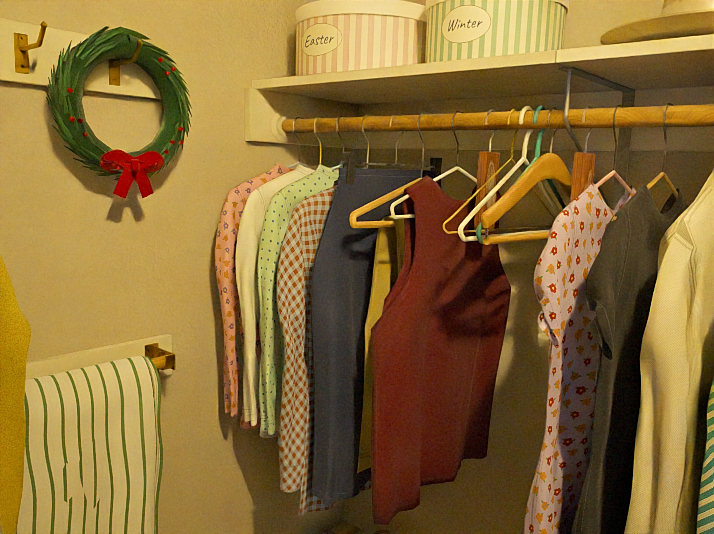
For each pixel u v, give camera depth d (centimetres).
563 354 93.6
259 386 132.4
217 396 150.0
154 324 134.4
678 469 79.0
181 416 142.8
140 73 122.7
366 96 152.4
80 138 109.8
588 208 92.1
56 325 118.3
